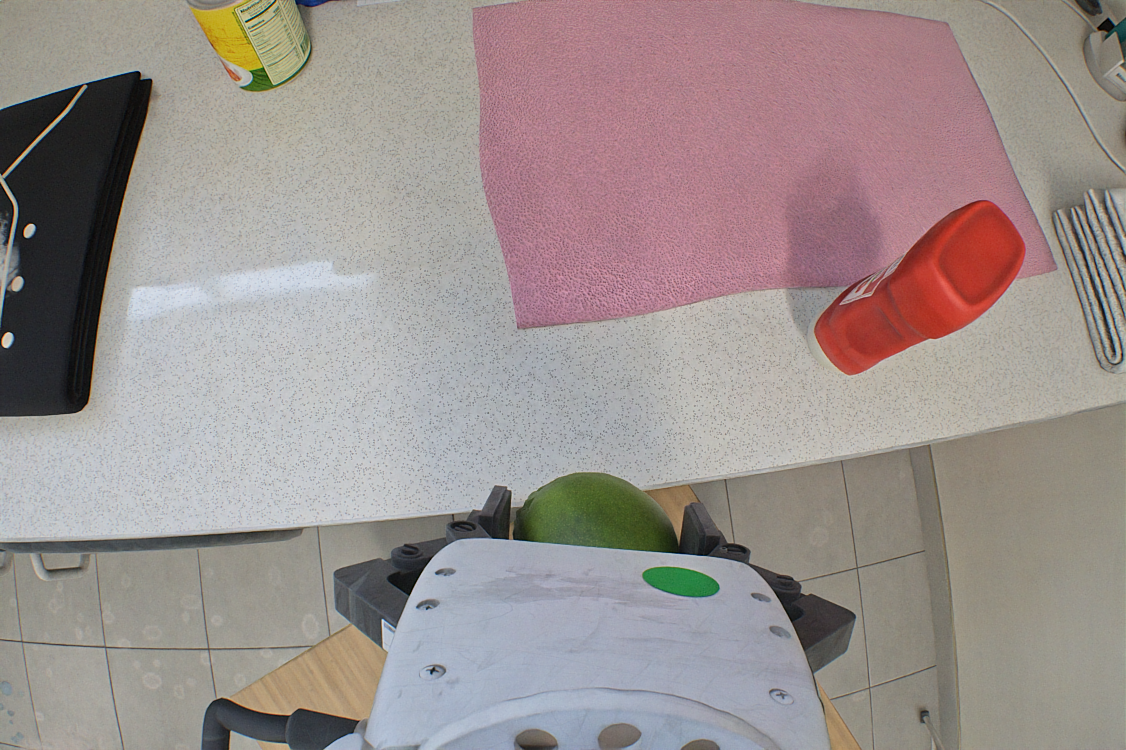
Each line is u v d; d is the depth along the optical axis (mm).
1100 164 505
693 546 218
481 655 110
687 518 236
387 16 451
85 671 1076
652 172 433
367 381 387
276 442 373
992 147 478
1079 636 831
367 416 382
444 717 92
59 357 333
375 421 382
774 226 432
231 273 393
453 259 409
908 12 514
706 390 406
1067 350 446
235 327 385
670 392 403
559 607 131
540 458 387
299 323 390
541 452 387
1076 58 544
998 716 1032
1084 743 776
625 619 127
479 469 382
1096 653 785
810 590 1278
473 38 445
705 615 133
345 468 374
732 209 432
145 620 1125
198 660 1122
